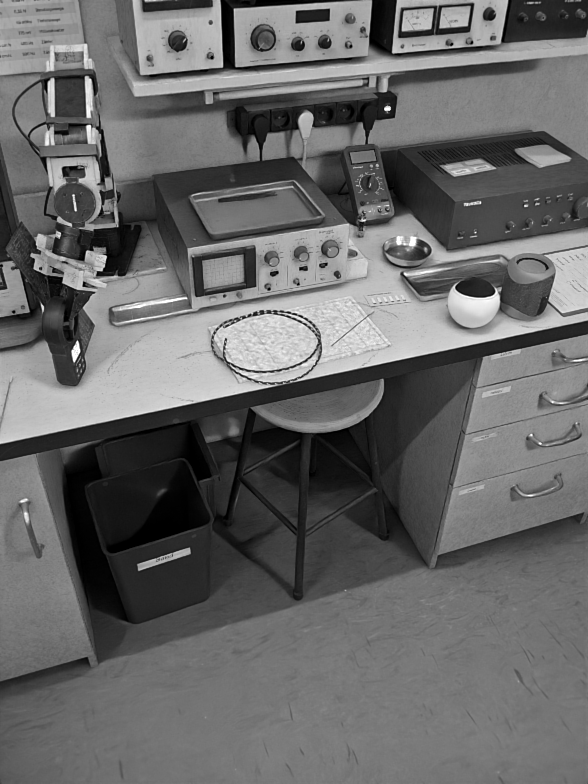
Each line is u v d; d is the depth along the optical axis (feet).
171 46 4.278
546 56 5.110
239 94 4.743
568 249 5.758
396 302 5.166
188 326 4.907
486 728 5.611
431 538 6.502
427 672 5.944
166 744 5.469
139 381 4.479
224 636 6.144
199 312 5.029
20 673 5.535
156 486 6.262
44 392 4.384
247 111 5.631
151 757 5.395
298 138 6.028
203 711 5.663
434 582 6.588
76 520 7.015
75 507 7.133
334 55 4.644
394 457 6.932
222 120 5.725
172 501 6.434
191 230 4.864
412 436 6.443
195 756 5.409
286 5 4.368
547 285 4.857
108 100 5.351
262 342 4.772
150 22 4.188
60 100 4.091
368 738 5.537
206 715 5.640
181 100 5.526
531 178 5.741
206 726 5.577
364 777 5.325
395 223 6.022
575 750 5.498
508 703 5.763
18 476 4.353
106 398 4.357
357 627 6.235
